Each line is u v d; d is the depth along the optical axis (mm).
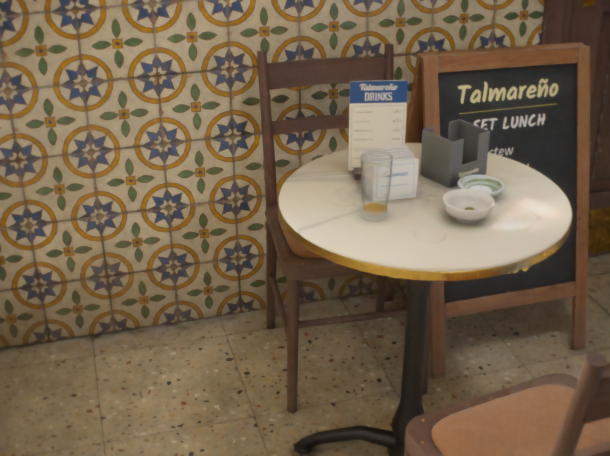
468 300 2384
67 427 2217
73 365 2462
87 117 2295
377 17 2406
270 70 2272
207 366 2466
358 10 2380
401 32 2447
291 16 2333
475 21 2497
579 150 2372
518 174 1862
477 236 1602
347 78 2342
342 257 1547
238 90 2386
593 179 2895
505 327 2648
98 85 2265
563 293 2469
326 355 2517
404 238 1594
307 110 2474
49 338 2563
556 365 2470
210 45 2305
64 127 2289
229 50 2327
